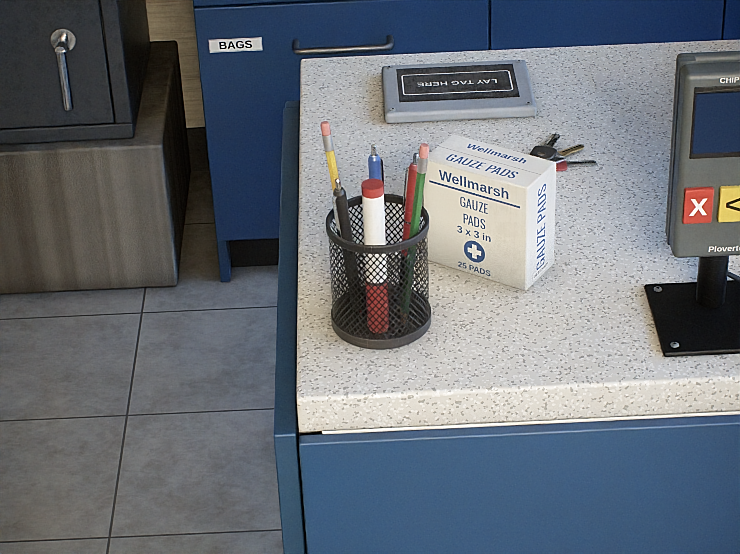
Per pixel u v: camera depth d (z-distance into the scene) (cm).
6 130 305.1
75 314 314.2
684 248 133.1
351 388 133.9
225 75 295.8
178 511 267.3
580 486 137.2
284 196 165.9
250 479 273.2
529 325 140.2
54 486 273.4
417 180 131.7
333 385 134.3
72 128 305.2
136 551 259.9
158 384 295.3
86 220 312.1
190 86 346.8
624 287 144.3
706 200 130.3
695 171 129.4
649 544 140.8
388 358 137.1
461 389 133.4
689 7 291.3
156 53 335.7
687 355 135.7
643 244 149.8
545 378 134.1
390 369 135.8
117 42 296.3
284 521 139.9
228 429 284.1
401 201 139.0
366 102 174.1
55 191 308.6
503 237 142.8
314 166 163.5
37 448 281.7
